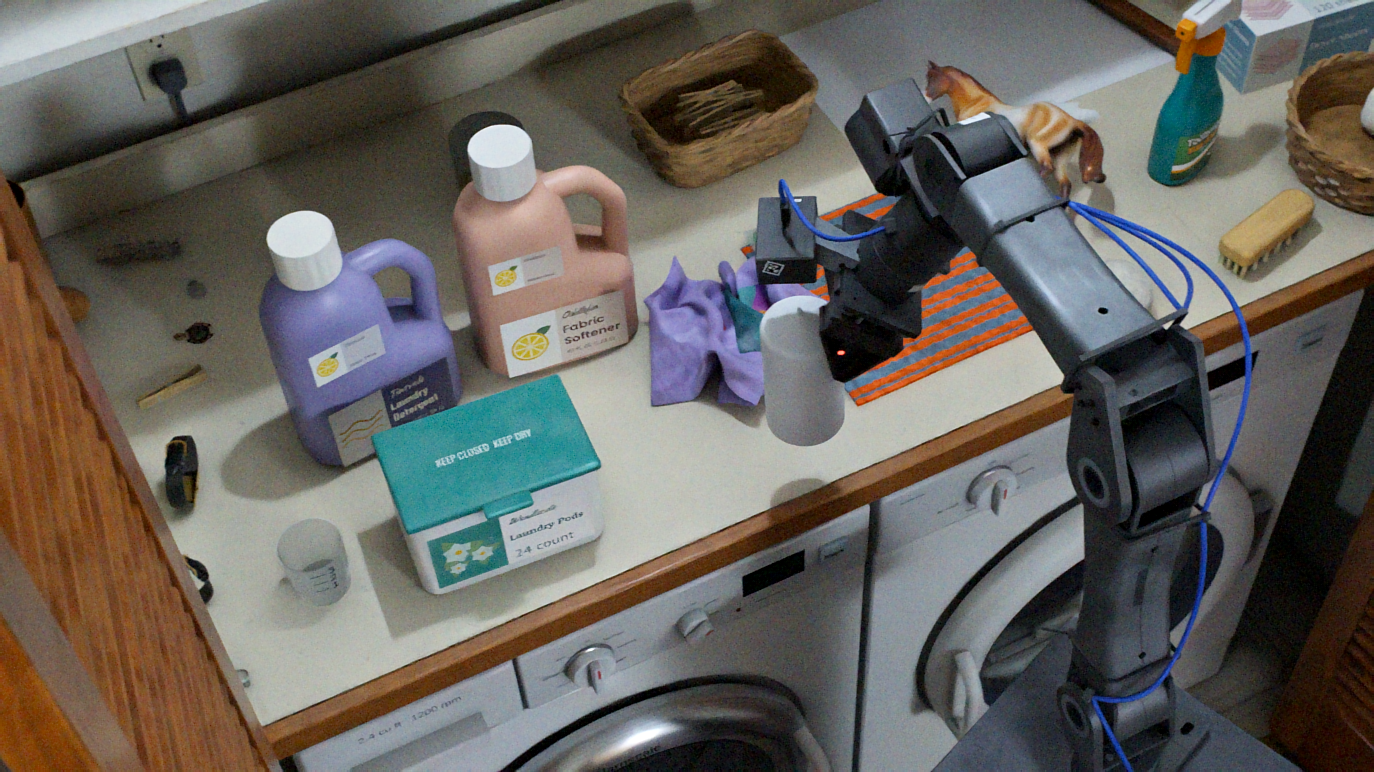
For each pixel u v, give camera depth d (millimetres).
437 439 1574
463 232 1631
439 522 1522
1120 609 1289
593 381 1761
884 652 1992
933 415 1717
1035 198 1234
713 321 1706
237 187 1958
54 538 748
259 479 1701
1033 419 1725
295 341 1563
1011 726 1506
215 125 1919
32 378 834
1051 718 1510
